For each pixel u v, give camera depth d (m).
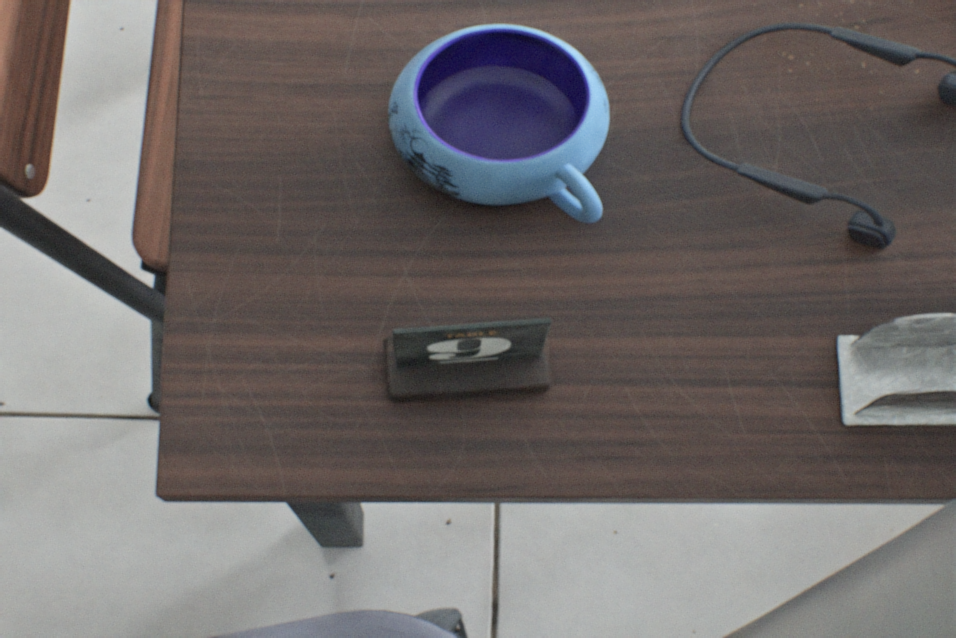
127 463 1.610
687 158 0.916
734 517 1.607
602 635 1.572
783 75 0.932
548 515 1.604
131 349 1.643
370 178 0.909
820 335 0.888
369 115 0.920
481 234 0.901
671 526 1.603
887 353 0.881
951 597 0.340
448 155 0.848
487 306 0.889
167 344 0.879
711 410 0.875
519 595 1.581
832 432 0.873
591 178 0.912
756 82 0.930
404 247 0.898
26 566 1.579
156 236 1.205
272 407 0.870
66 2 1.027
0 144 0.934
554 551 1.594
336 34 0.933
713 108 0.925
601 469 0.865
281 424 0.868
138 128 1.711
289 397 0.872
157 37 1.251
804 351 0.885
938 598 0.342
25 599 1.570
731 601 1.584
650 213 0.906
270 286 0.890
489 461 0.865
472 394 0.862
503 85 0.920
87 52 1.735
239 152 0.912
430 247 0.898
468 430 0.869
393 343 0.797
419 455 0.865
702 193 0.910
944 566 0.345
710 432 0.872
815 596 0.375
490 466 0.864
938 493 0.865
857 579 0.366
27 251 1.670
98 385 1.632
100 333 1.647
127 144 1.706
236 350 0.879
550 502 0.881
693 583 1.588
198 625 1.566
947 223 0.908
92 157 1.701
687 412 0.874
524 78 0.920
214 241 0.896
